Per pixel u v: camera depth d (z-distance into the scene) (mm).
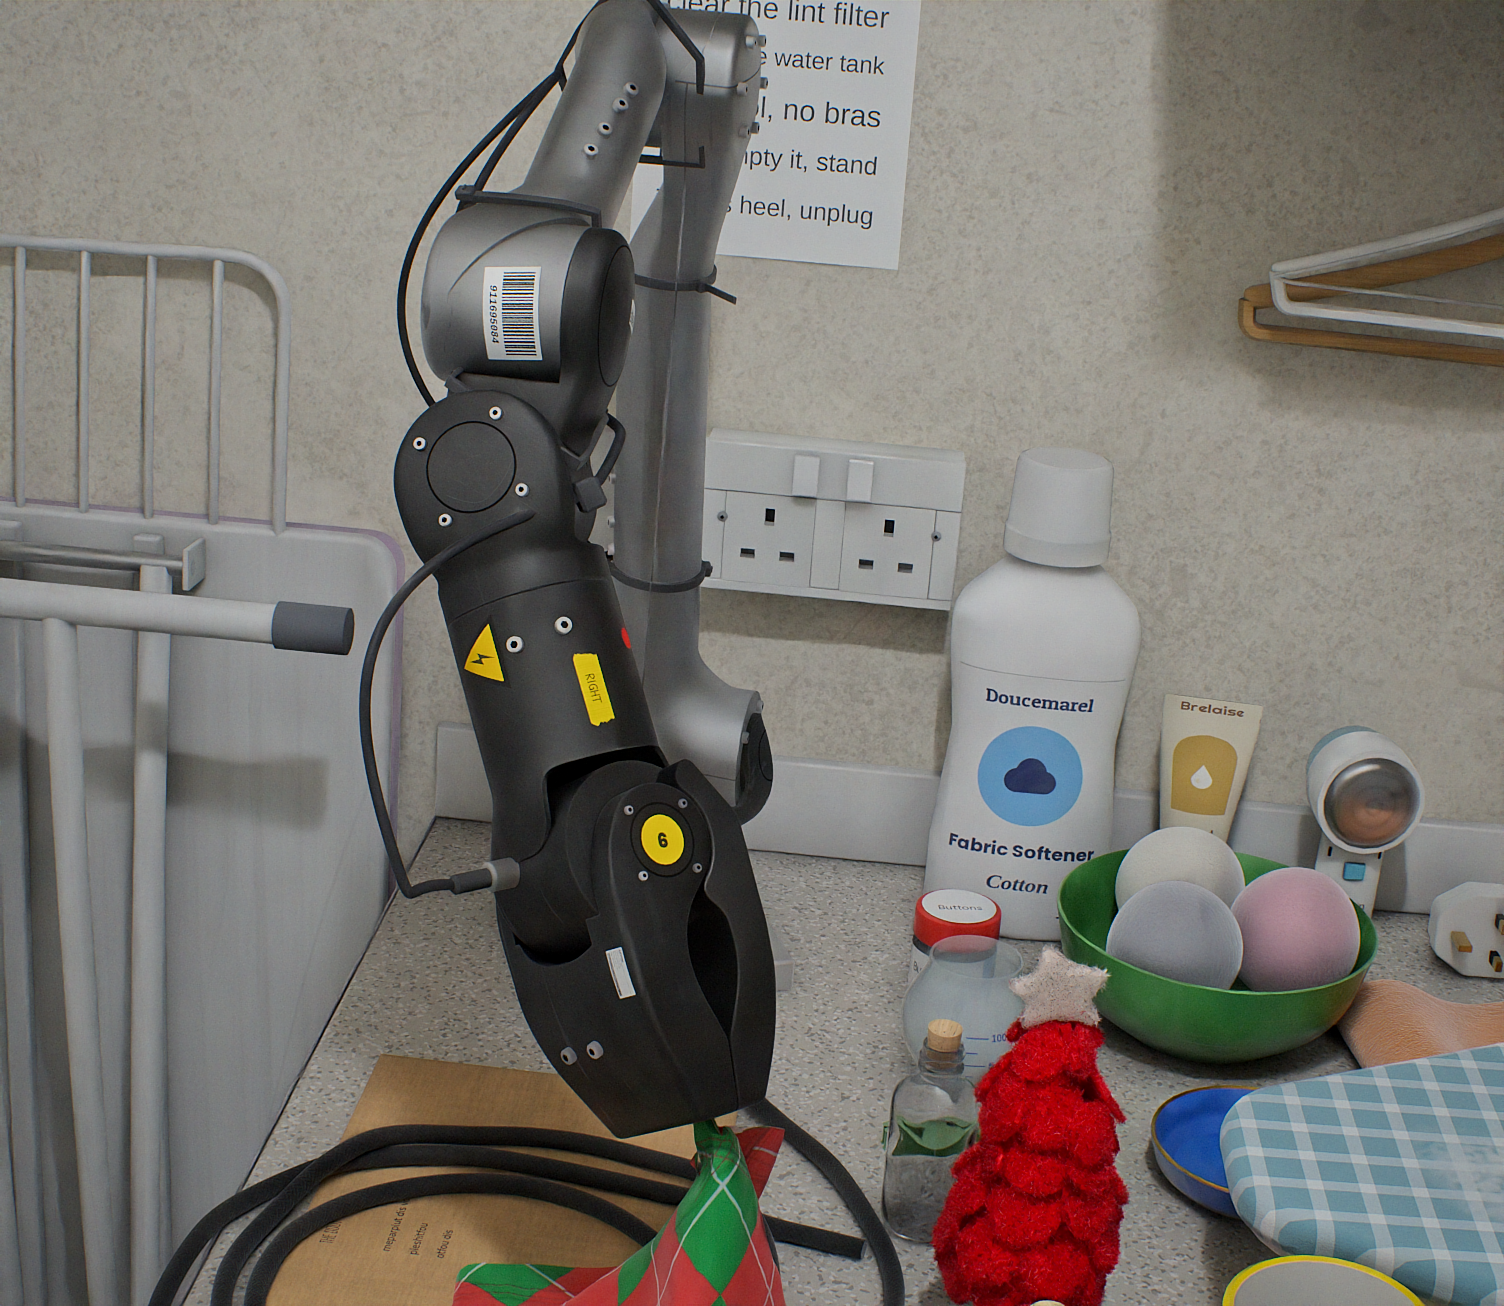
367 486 1328
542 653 825
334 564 1313
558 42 1231
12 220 1290
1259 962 1156
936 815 1287
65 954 1280
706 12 1029
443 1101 1076
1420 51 1192
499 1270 936
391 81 1245
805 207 1249
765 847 1371
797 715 1354
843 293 1265
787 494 1273
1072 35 1206
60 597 1198
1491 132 1204
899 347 1273
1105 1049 1177
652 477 1117
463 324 846
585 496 838
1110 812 1274
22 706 1347
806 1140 1061
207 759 1354
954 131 1230
